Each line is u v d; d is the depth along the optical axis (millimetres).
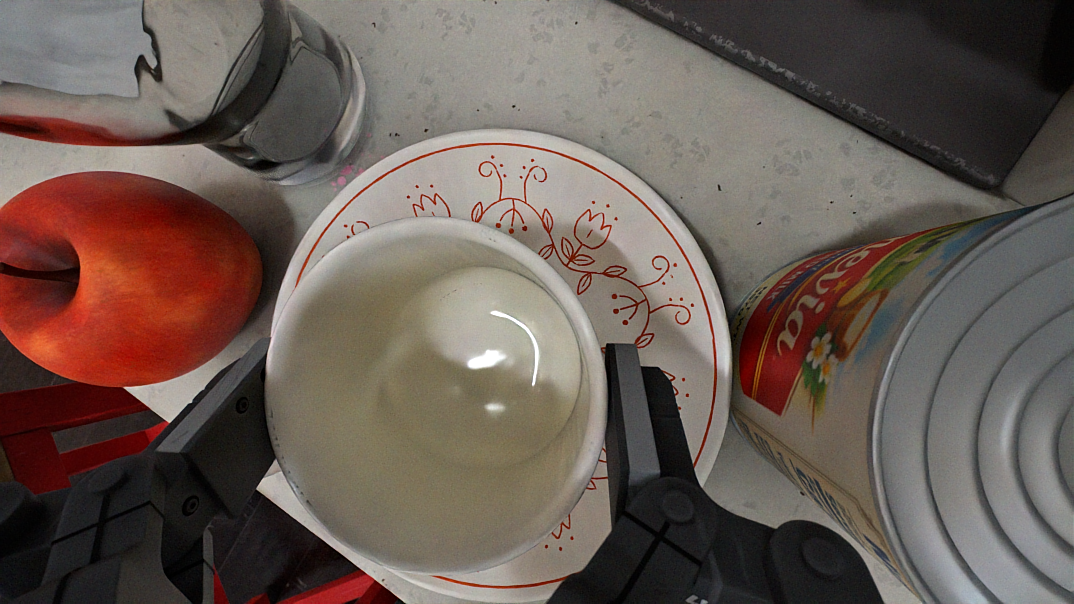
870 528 76
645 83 160
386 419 140
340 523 101
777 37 143
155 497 75
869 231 149
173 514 81
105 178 138
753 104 155
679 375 144
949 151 136
